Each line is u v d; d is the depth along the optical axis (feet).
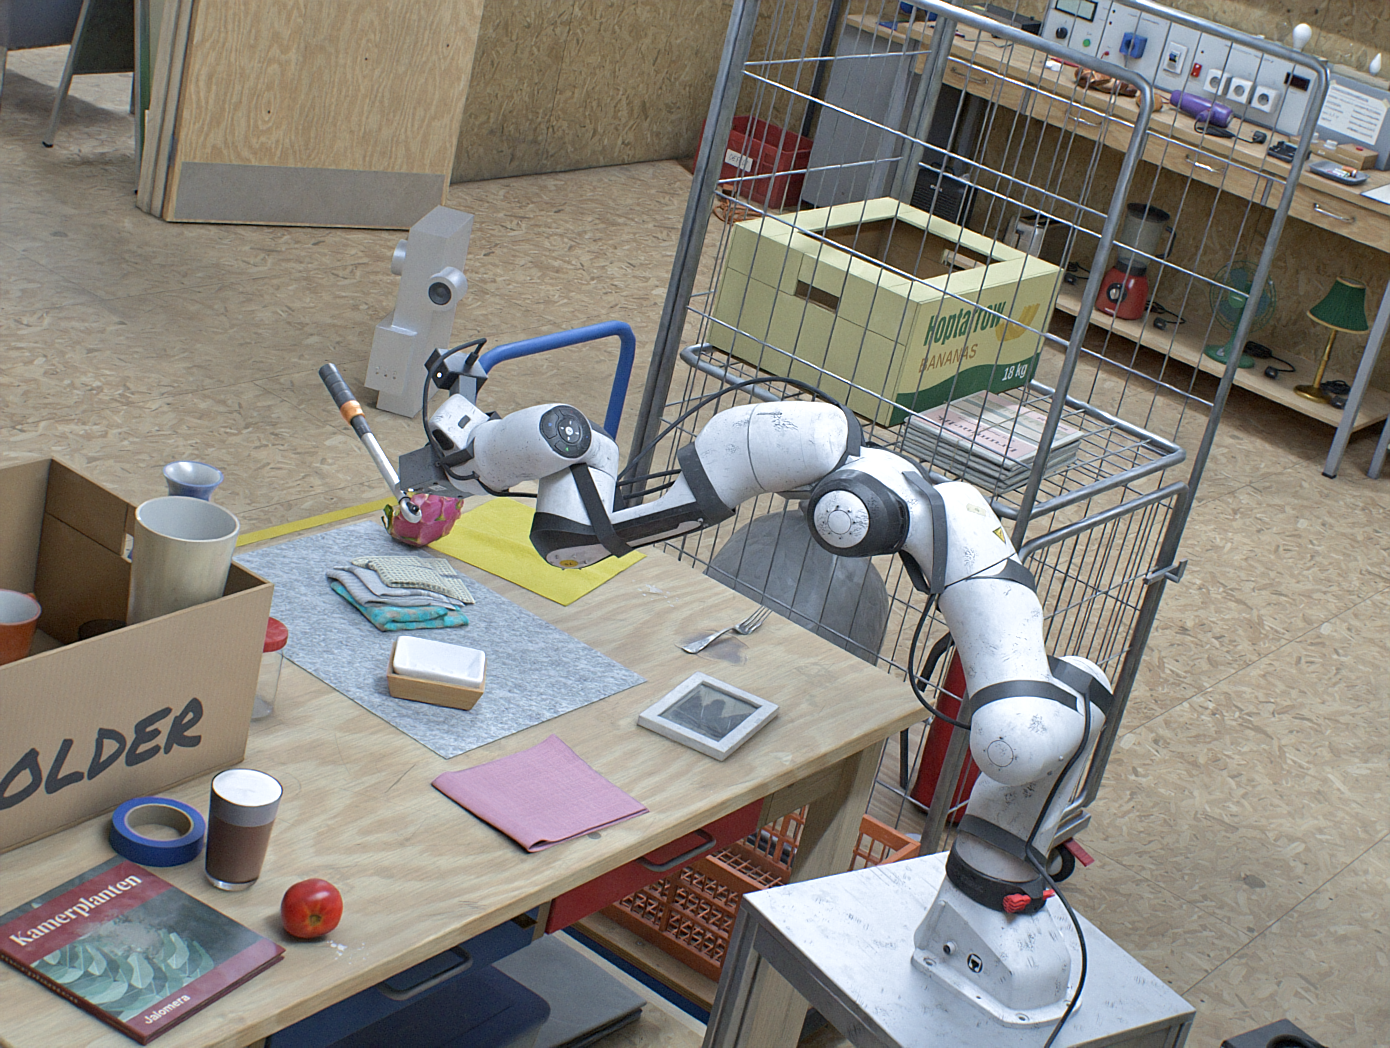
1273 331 26.859
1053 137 28.090
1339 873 16.629
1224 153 24.524
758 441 9.374
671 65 29.445
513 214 26.525
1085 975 9.086
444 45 24.364
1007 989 9.280
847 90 28.236
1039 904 9.377
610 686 10.425
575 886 9.055
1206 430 14.468
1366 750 18.615
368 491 18.804
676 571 11.706
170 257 22.705
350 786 9.185
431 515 11.097
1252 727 18.524
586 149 28.762
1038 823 9.228
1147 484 23.117
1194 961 15.090
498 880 8.818
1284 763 18.060
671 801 9.639
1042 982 9.306
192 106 23.178
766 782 9.995
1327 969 15.378
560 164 28.476
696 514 9.489
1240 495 23.441
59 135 25.397
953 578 9.141
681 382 22.757
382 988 8.532
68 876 8.227
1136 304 26.116
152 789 8.787
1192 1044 14.205
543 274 24.815
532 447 9.518
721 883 12.511
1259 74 25.728
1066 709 9.080
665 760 9.939
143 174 23.697
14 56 27.762
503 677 10.275
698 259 14.000
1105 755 15.274
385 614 10.408
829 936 9.544
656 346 14.021
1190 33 26.120
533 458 9.543
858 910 9.775
